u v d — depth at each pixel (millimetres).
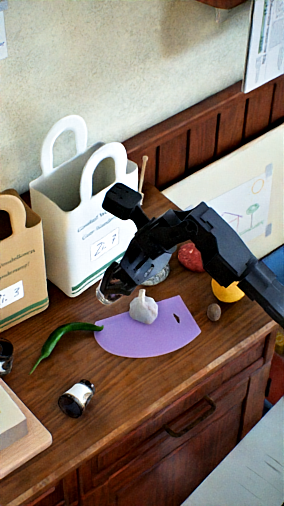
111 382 1770
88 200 1765
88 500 1823
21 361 1799
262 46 1908
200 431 2014
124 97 2024
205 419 1977
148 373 1786
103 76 1941
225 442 2137
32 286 1818
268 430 1792
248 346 1858
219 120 2285
